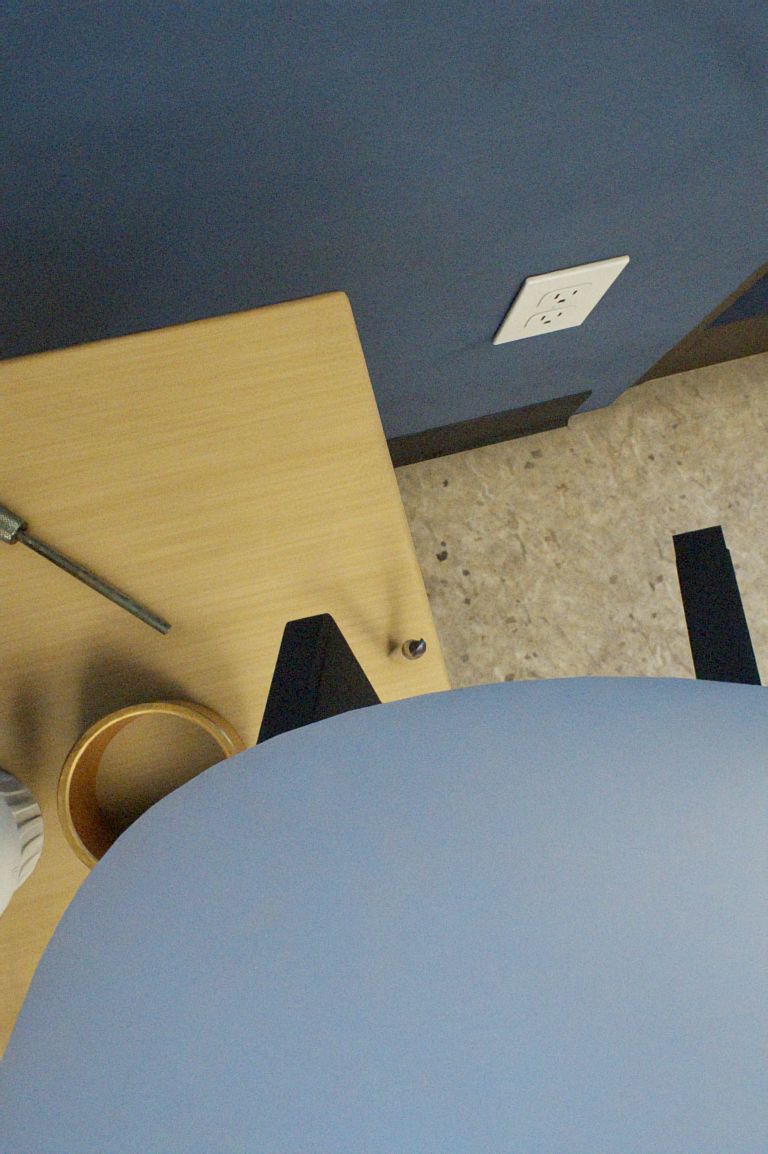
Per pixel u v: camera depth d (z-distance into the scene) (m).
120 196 0.427
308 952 0.051
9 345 0.548
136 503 0.328
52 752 0.317
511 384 0.911
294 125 0.409
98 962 0.059
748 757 0.054
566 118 0.461
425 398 0.879
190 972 0.053
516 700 0.060
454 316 0.687
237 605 0.327
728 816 0.051
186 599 0.326
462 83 0.410
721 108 0.490
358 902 0.051
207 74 0.361
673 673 1.100
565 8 0.377
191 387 0.334
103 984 0.057
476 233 0.561
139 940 0.058
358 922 0.051
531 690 0.062
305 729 0.067
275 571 0.330
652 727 0.056
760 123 0.518
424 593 0.335
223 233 0.484
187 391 0.333
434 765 0.057
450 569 1.089
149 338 0.334
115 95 0.359
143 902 0.061
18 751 0.316
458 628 1.082
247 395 0.335
